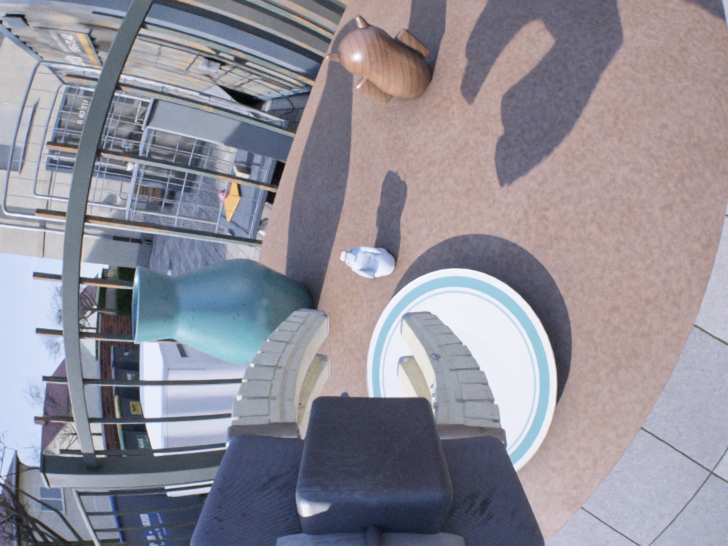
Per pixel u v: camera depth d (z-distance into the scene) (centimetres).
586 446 18.7
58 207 511.8
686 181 14.7
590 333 20.0
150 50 150.7
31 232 482.1
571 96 21.3
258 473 8.2
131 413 354.9
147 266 698.1
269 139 164.7
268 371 13.9
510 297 23.8
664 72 14.7
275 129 57.6
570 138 21.7
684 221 15.0
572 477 18.9
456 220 29.6
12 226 437.5
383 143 37.4
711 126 12.5
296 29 140.0
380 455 6.7
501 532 6.2
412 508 5.6
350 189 41.0
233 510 6.9
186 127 136.3
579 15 19.5
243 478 8.0
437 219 31.1
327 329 20.3
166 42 131.5
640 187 17.6
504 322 24.4
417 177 33.3
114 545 64.8
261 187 60.7
